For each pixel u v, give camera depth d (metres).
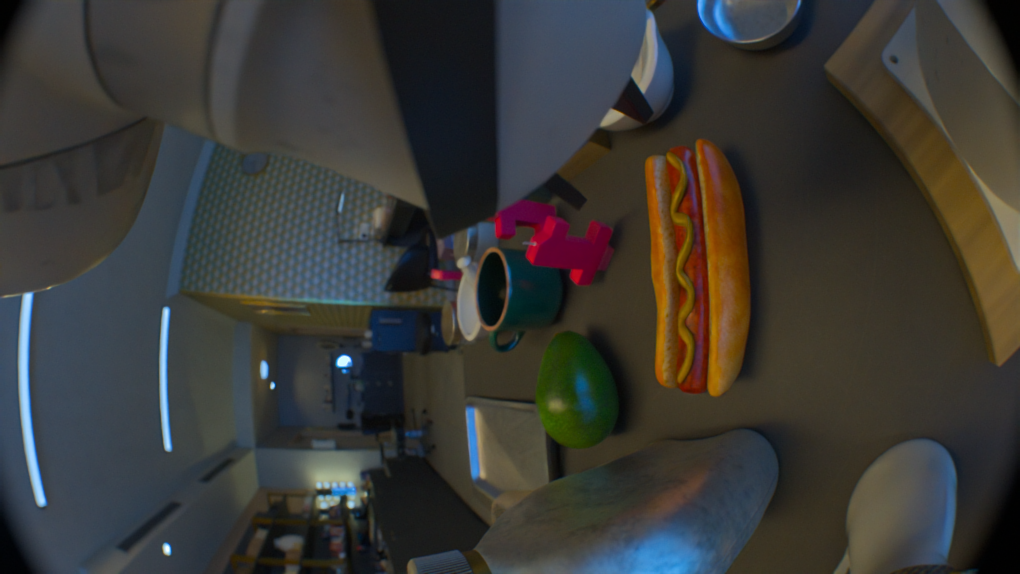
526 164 0.052
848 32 0.068
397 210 2.441
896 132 0.055
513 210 0.310
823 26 0.083
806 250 0.123
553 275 0.317
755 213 0.154
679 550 0.071
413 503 2.541
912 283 0.060
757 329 0.150
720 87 0.167
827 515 0.078
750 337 0.154
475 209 0.054
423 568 0.081
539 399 0.243
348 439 4.759
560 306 0.325
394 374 5.875
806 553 0.079
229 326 3.278
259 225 2.372
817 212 0.115
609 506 0.107
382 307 2.911
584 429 0.216
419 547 1.751
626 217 0.258
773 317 0.141
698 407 0.182
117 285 1.010
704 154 0.149
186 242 1.948
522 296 0.297
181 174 1.770
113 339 0.936
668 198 0.177
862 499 0.055
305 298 2.466
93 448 0.511
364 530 2.274
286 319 3.418
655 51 0.164
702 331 0.151
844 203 0.099
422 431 3.825
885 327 0.075
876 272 0.082
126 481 0.725
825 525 0.076
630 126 0.213
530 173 0.054
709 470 0.107
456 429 2.975
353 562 1.902
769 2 0.110
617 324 0.262
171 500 1.146
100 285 0.821
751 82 0.144
